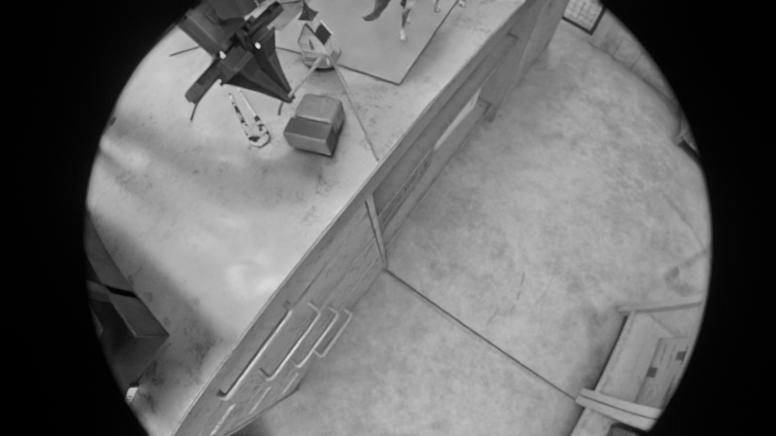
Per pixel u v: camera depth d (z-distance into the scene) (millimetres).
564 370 1158
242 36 256
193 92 252
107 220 355
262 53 289
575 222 1351
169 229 349
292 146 375
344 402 1135
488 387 1146
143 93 426
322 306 711
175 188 367
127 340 303
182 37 468
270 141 385
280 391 864
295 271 338
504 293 1258
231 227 349
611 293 1249
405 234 1340
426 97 404
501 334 1207
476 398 1135
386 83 412
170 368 299
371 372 1169
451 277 1280
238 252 340
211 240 344
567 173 1429
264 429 1100
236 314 318
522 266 1292
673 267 1278
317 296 624
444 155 1323
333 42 402
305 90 411
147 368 298
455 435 1094
